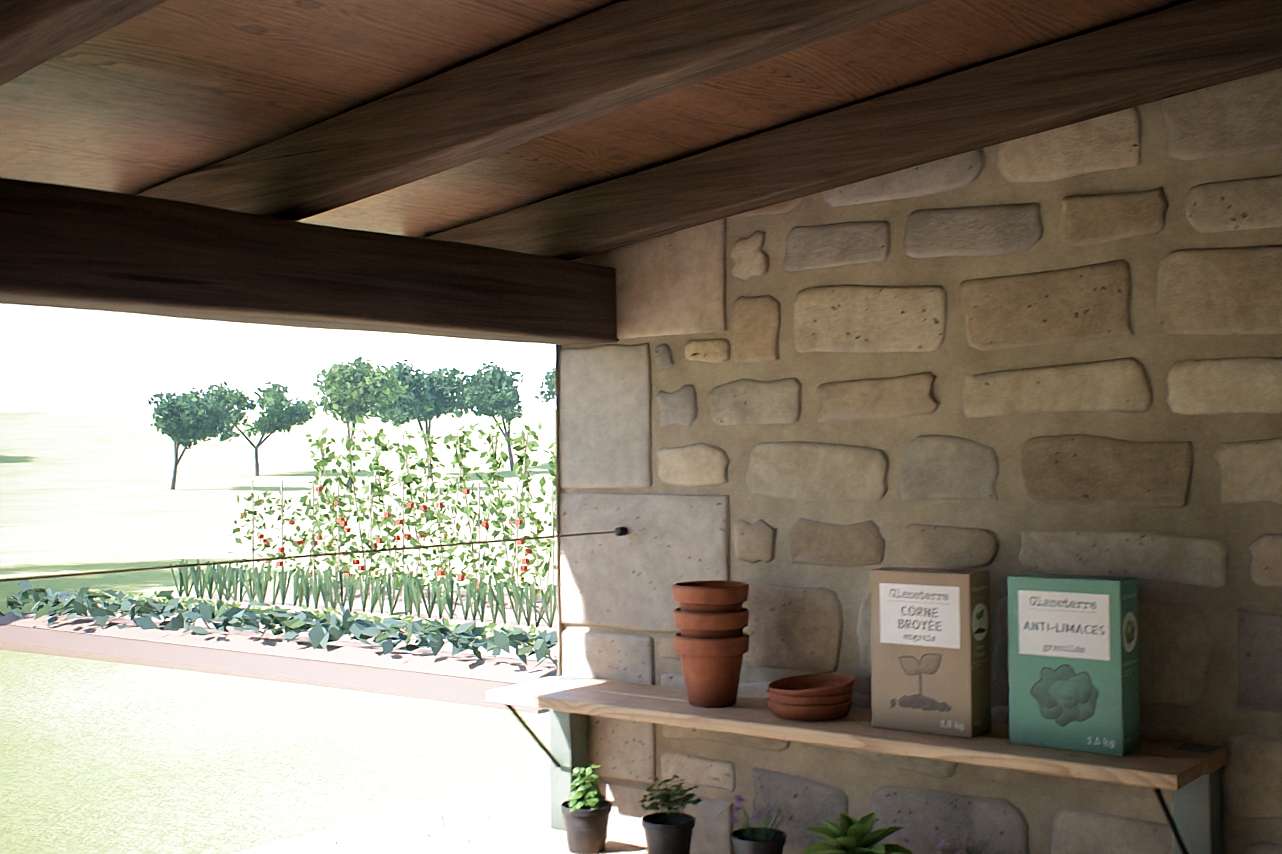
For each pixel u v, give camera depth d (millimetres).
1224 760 1955
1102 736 1937
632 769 2590
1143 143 2061
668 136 2315
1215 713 1998
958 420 2226
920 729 2095
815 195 2380
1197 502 2014
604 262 2635
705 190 2390
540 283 2457
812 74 2084
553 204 2585
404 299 2217
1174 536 2028
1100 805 2093
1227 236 1992
